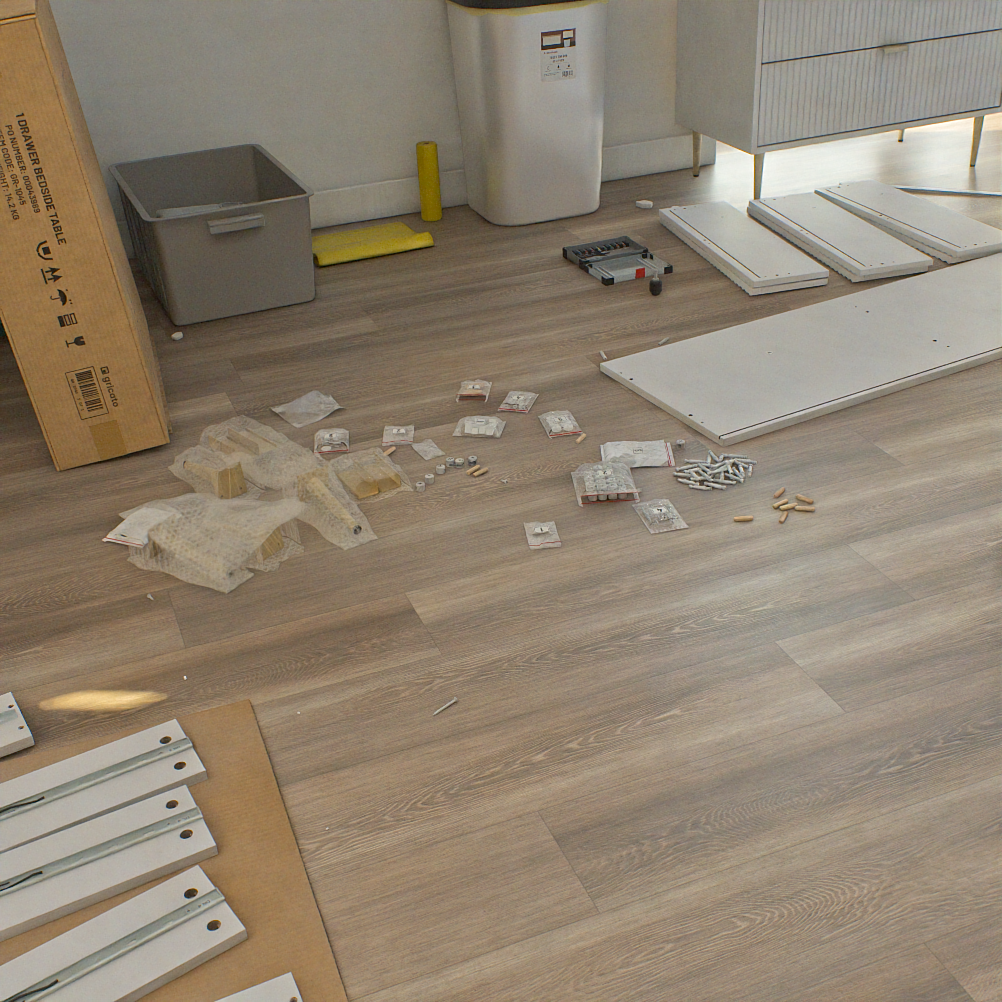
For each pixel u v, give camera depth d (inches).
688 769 60.77
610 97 141.47
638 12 138.30
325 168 133.24
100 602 75.47
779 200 131.55
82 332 86.01
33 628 73.47
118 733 64.71
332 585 75.89
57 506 85.74
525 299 114.71
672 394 94.87
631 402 95.47
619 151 144.07
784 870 55.06
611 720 64.10
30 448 93.42
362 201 135.62
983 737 61.79
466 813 58.90
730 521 80.10
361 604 74.02
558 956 51.66
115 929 52.94
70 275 84.06
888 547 76.69
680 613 71.79
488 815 58.73
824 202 130.27
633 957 51.45
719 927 52.56
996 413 91.16
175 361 106.14
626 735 63.07
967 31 133.58
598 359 102.56
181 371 104.29
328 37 127.53
